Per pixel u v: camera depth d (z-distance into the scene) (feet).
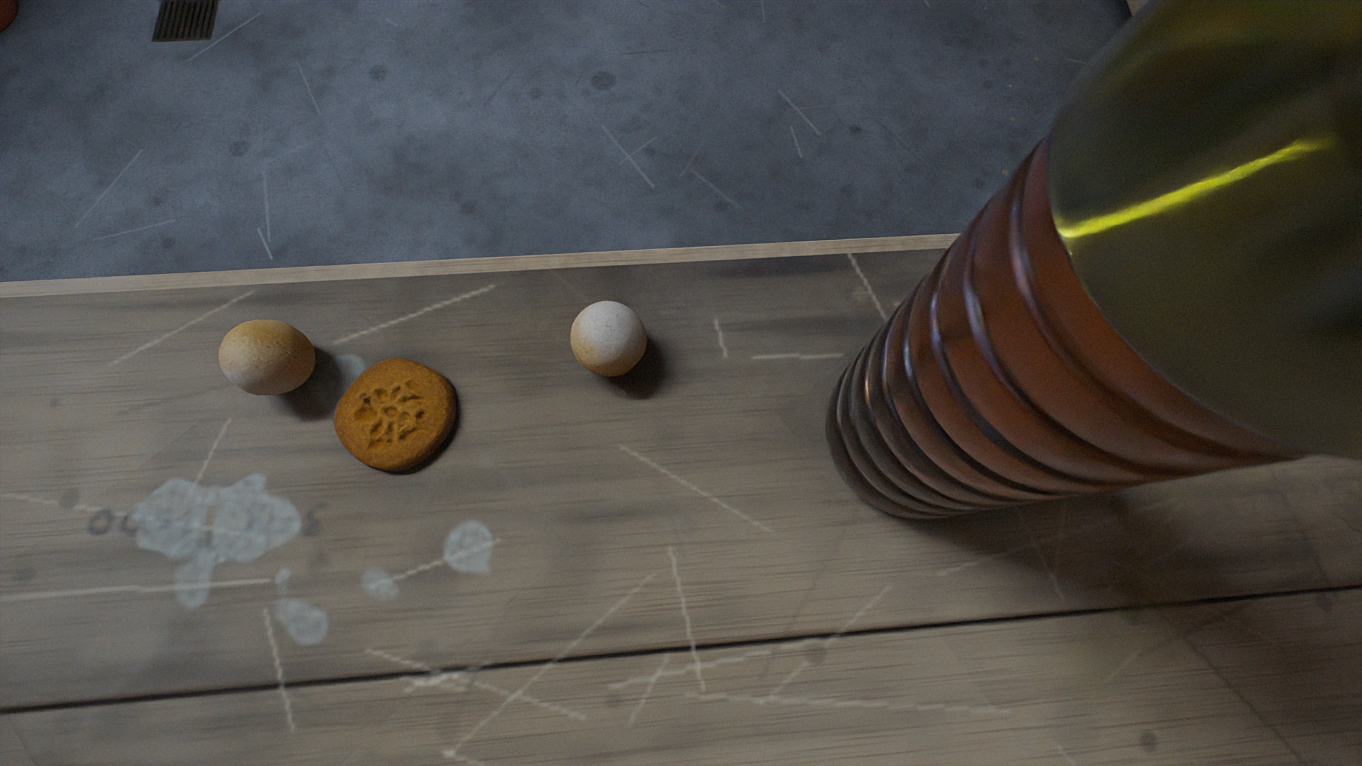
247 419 0.720
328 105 4.338
